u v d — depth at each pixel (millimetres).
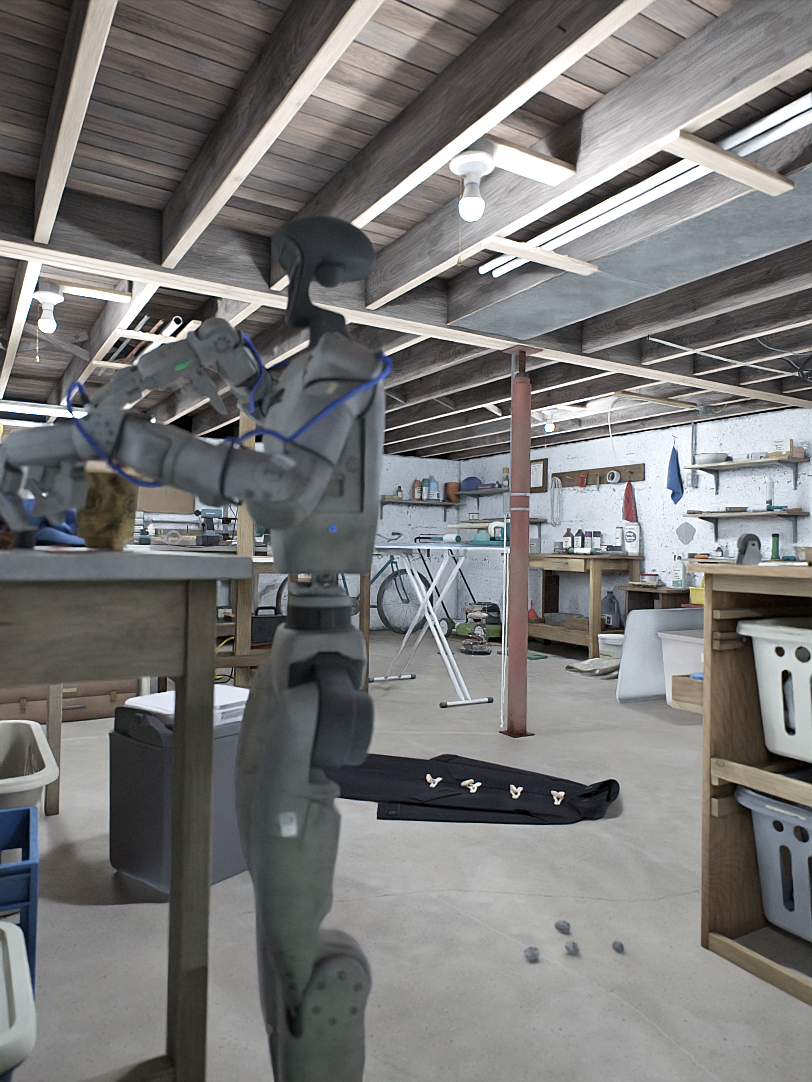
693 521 5633
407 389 5115
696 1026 1378
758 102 1940
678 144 1749
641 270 2580
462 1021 1380
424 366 4166
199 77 1881
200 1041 963
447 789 2676
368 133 2120
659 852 2172
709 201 2117
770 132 1750
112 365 4058
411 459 7993
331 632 958
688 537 5666
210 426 6376
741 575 1596
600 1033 1353
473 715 3908
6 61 1830
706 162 1827
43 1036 1317
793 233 2260
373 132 2114
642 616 4279
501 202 2286
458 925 1731
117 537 1141
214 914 1762
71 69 1592
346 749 860
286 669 948
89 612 904
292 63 1600
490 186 2336
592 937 1688
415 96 1942
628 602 5732
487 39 1680
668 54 1749
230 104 1977
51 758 1869
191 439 781
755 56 1555
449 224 2532
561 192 2055
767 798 1575
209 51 1781
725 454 5284
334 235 973
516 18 1592
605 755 3191
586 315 3085
